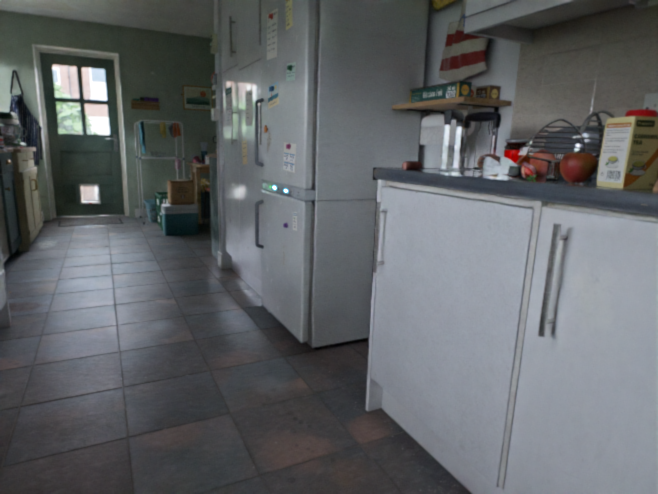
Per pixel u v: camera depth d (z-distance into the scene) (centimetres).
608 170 84.3
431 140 189.0
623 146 81.1
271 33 215.5
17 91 511.5
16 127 425.6
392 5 194.4
